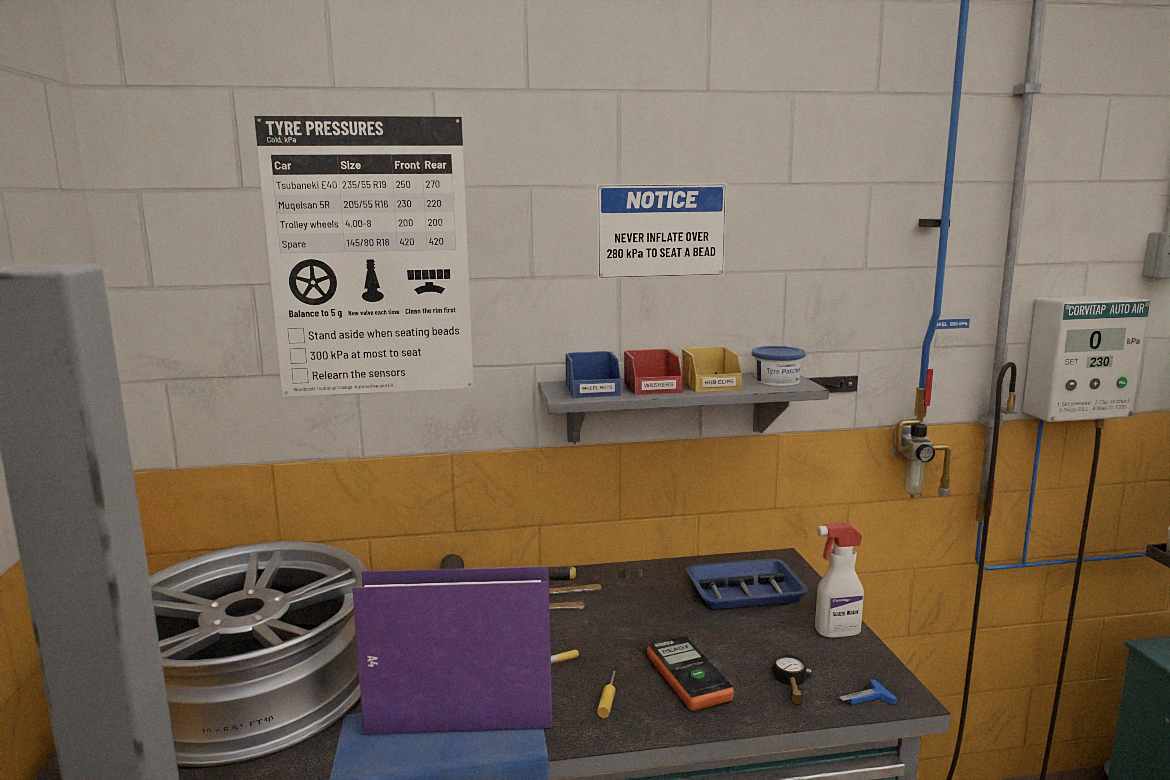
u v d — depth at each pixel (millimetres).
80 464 359
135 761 395
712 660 1506
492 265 1731
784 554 1946
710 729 1312
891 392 1950
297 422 1741
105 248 1604
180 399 1692
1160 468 2125
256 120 1593
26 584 368
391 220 1676
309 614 1626
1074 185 1902
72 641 377
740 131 1749
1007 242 1877
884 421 1965
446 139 1656
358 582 1451
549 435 1838
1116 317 1886
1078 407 1926
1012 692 2217
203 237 1627
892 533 2040
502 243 1724
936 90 1797
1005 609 2149
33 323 343
